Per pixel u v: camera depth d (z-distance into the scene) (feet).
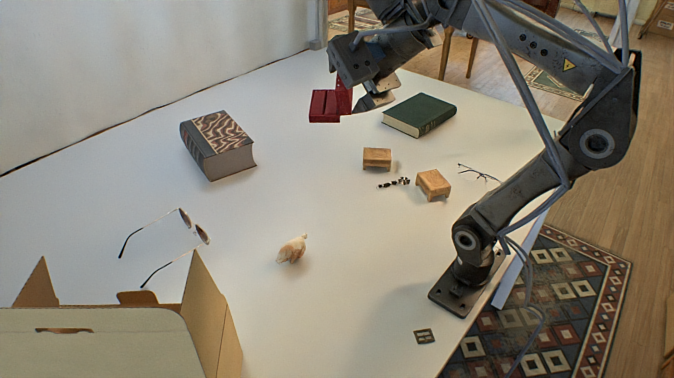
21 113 3.132
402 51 1.847
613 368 4.819
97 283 2.309
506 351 5.060
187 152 3.435
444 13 1.618
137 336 1.130
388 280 2.353
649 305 5.563
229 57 4.550
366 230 2.686
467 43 14.785
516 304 5.640
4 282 2.289
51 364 1.207
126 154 3.414
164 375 1.265
